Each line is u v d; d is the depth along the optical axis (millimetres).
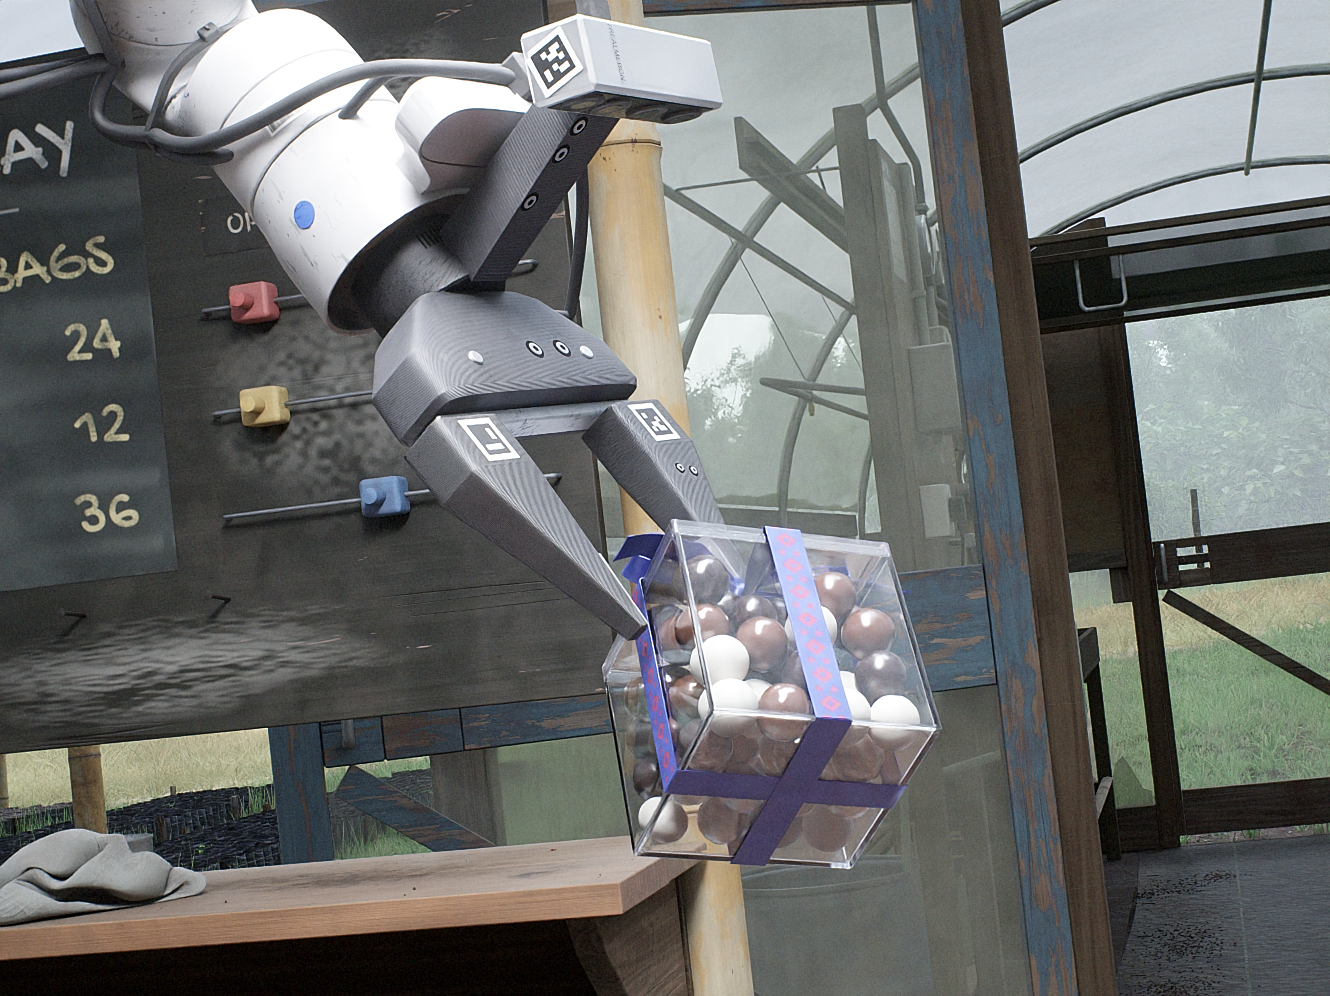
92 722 1944
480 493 718
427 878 1692
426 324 753
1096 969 3305
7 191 1972
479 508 720
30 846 1713
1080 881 3313
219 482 1919
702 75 781
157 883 1709
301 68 801
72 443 1953
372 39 1891
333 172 784
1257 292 7511
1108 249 5990
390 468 1881
